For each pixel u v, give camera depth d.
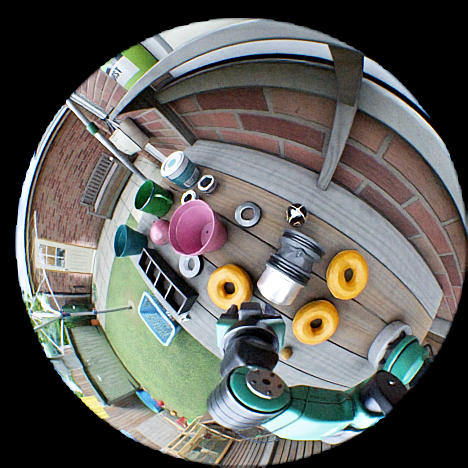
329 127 0.160
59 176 0.737
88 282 2.293
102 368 1.048
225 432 0.501
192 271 0.334
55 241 1.083
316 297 0.261
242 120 0.267
